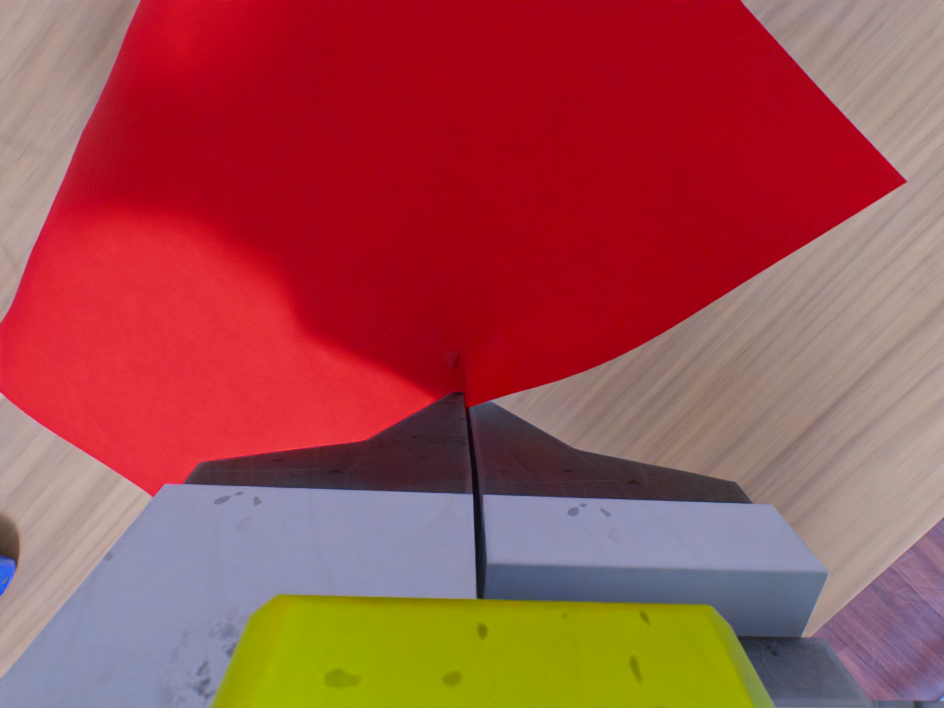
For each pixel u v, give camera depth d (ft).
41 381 0.501
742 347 0.559
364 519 0.192
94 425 0.525
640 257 0.328
